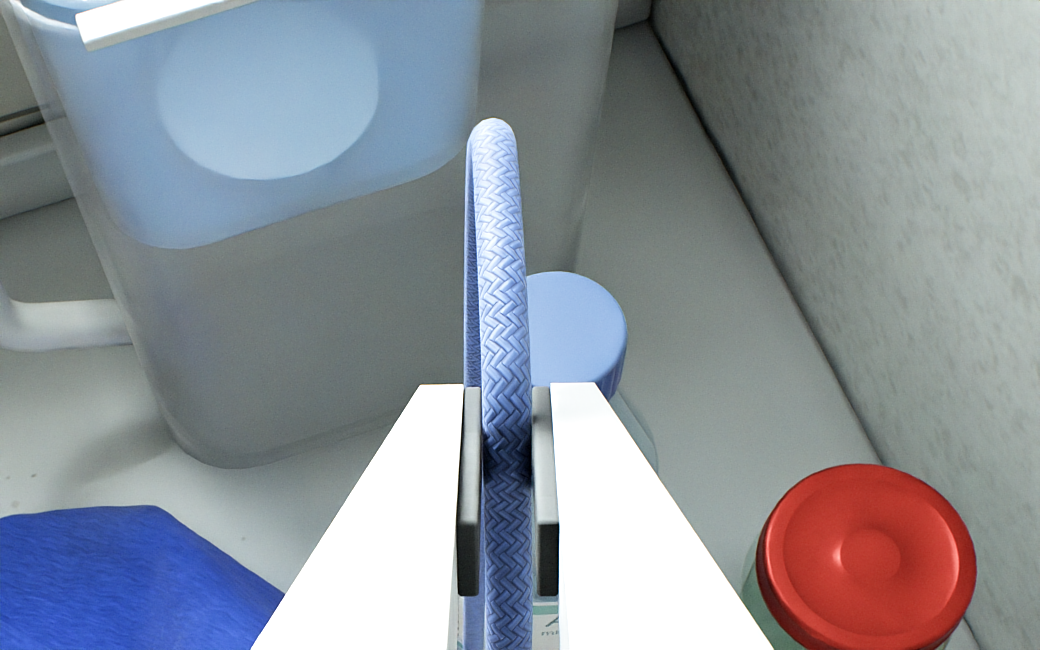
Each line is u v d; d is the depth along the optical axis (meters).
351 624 0.127
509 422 0.165
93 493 0.607
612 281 0.631
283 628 0.127
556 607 0.443
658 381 0.612
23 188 0.646
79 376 0.628
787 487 0.591
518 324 0.166
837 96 0.541
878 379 0.581
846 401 0.604
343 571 0.135
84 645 0.576
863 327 0.579
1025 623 0.531
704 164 0.650
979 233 0.479
